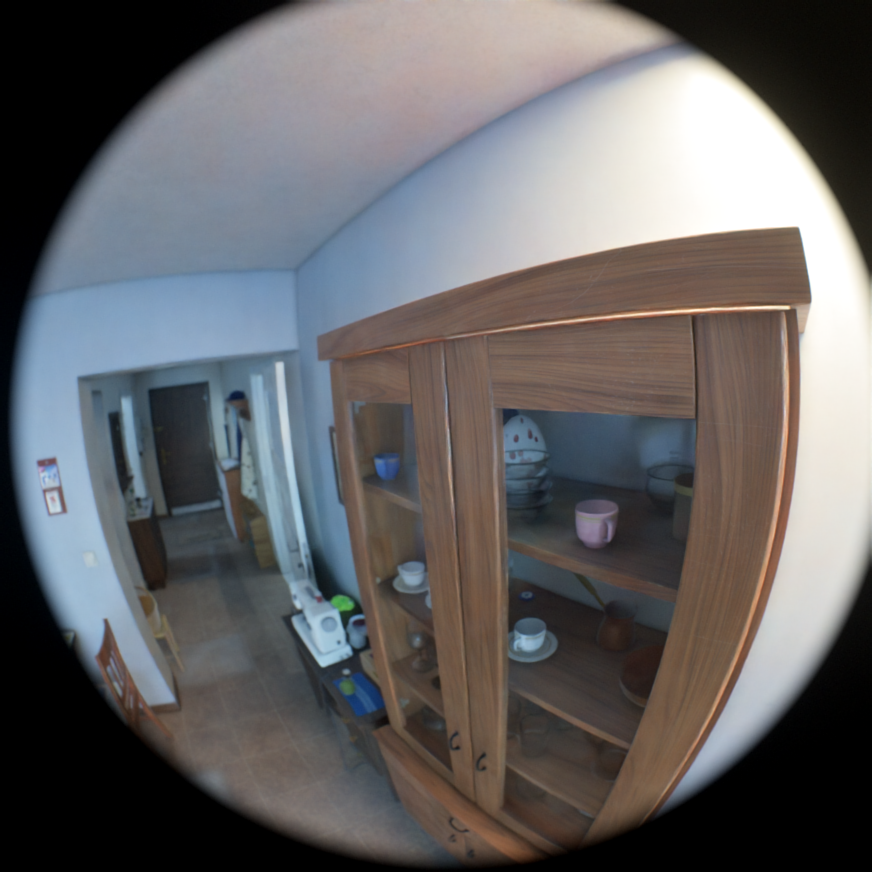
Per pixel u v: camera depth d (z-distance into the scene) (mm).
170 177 763
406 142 913
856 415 344
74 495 1292
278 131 734
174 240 1212
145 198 810
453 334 501
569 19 406
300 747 1514
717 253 236
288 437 1882
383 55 525
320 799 1159
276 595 3243
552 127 693
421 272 1140
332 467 1914
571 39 467
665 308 285
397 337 603
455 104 738
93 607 1298
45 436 1169
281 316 2042
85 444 1372
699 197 500
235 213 1159
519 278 402
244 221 1252
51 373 1180
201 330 1755
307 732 1646
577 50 500
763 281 210
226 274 1807
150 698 1435
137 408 4815
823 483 399
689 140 474
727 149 424
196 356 1750
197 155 714
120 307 1431
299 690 2016
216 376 5693
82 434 1334
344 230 1525
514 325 421
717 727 513
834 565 370
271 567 3814
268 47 418
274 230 1422
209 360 1972
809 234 357
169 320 1630
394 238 1232
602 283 327
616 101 556
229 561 3880
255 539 3742
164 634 1893
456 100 720
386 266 1290
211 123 602
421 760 872
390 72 588
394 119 786
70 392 1273
